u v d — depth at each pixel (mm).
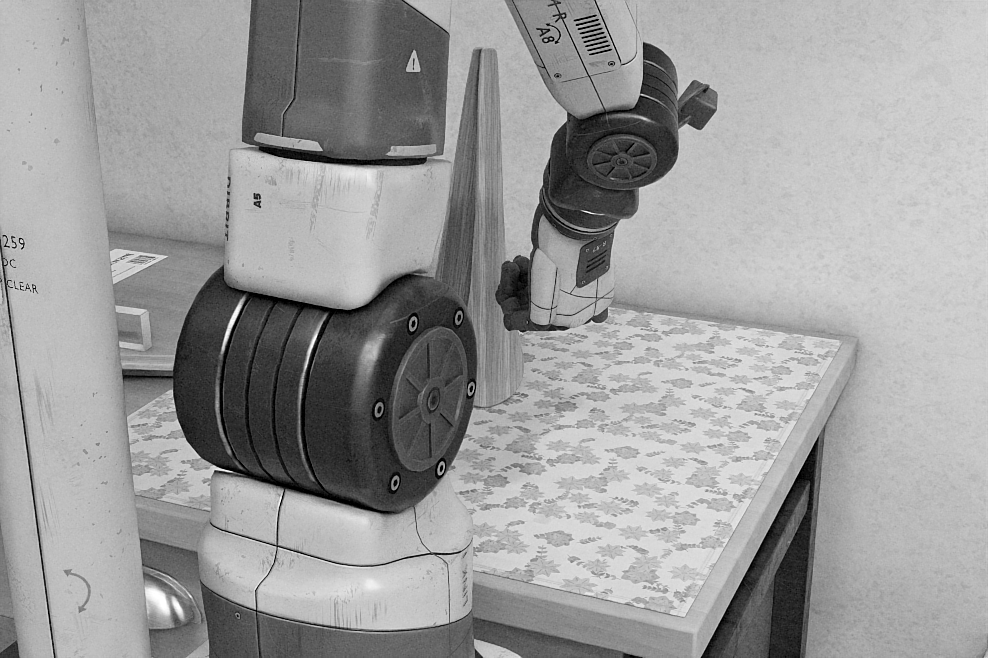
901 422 1409
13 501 558
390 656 733
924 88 1296
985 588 1432
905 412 1404
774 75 1346
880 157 1332
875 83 1312
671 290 1459
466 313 745
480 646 858
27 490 553
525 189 1486
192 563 1122
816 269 1392
